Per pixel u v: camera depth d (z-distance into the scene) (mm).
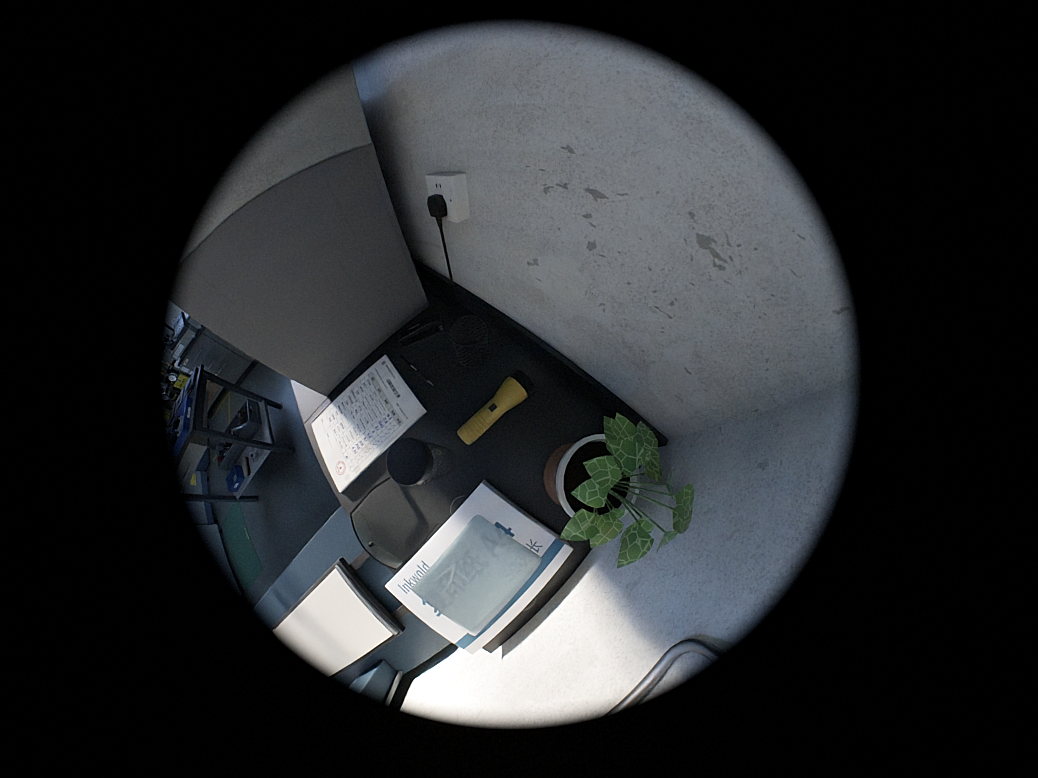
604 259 206
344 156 139
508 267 336
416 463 208
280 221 130
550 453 374
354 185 186
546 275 292
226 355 843
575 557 277
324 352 333
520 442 382
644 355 262
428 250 479
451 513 311
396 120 168
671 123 57
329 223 198
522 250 284
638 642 76
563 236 220
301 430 1024
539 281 313
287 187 108
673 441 312
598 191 147
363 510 290
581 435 392
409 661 169
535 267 295
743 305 114
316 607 171
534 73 68
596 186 144
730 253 98
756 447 129
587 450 270
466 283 479
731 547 87
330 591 210
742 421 171
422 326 442
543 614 209
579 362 397
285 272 181
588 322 303
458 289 492
